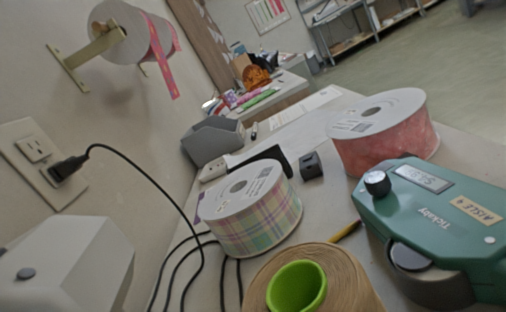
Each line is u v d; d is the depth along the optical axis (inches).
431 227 8.26
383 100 15.71
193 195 25.48
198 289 13.77
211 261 15.26
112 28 18.61
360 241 11.34
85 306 4.38
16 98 14.33
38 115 15.06
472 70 99.05
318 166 16.97
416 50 152.08
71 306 4.20
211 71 75.13
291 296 5.99
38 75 16.53
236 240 13.44
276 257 6.42
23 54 16.29
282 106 42.37
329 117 25.30
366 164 14.30
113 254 5.63
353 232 11.95
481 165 11.65
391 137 13.08
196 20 70.96
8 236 10.89
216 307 12.13
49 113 15.84
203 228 19.02
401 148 13.33
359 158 14.35
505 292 6.90
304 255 6.03
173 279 15.49
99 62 23.89
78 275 4.57
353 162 14.83
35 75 16.31
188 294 13.82
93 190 16.05
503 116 69.57
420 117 13.32
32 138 13.56
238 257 14.01
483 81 88.82
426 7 239.64
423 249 7.81
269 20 237.52
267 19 237.12
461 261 7.09
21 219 11.63
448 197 8.90
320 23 213.14
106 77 23.75
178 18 70.65
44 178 13.30
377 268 9.91
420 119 13.32
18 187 12.16
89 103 19.74
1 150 12.12
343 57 237.61
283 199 13.75
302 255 6.07
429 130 13.76
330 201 14.62
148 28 20.49
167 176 25.28
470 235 7.48
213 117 34.97
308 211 14.83
